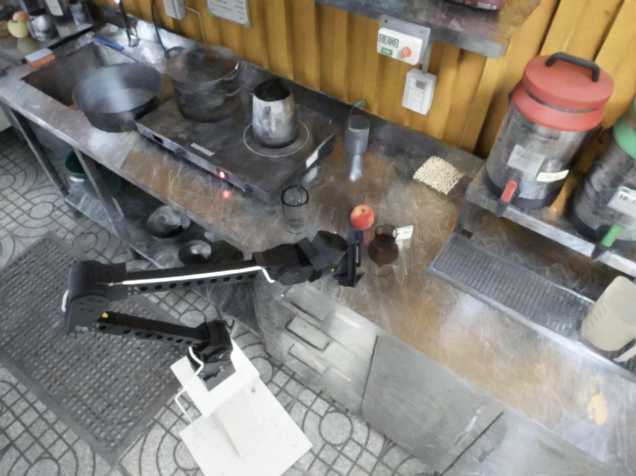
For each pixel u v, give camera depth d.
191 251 2.143
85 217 2.528
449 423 1.293
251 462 1.720
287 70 1.727
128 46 2.048
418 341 1.130
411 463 1.724
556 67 0.979
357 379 1.496
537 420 1.006
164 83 1.859
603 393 1.042
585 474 1.035
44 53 1.965
